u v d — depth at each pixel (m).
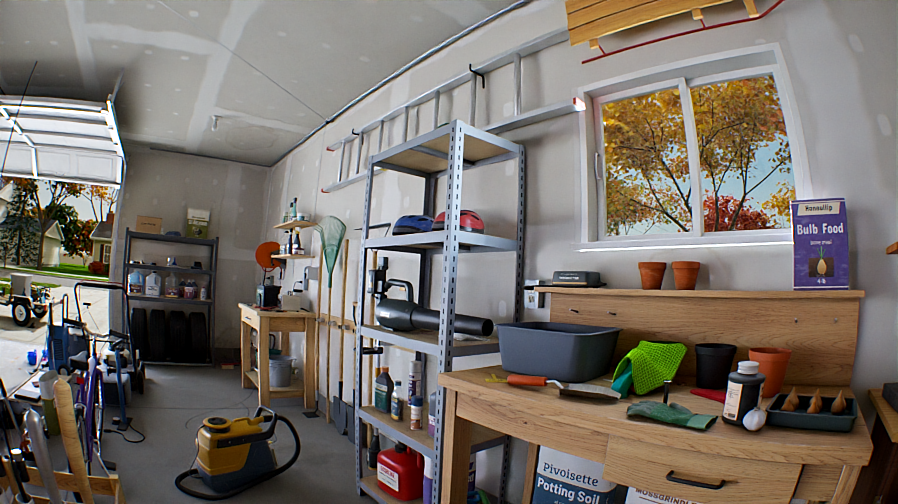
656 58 1.282
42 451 0.500
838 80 0.725
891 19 0.459
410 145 1.732
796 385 0.815
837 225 0.706
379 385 1.909
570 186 1.577
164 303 4.135
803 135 0.863
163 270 3.752
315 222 3.591
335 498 1.793
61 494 0.888
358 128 2.912
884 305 0.622
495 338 1.748
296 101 3.118
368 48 2.339
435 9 1.922
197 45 2.043
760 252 0.989
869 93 0.632
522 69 1.815
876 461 0.408
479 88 2.042
